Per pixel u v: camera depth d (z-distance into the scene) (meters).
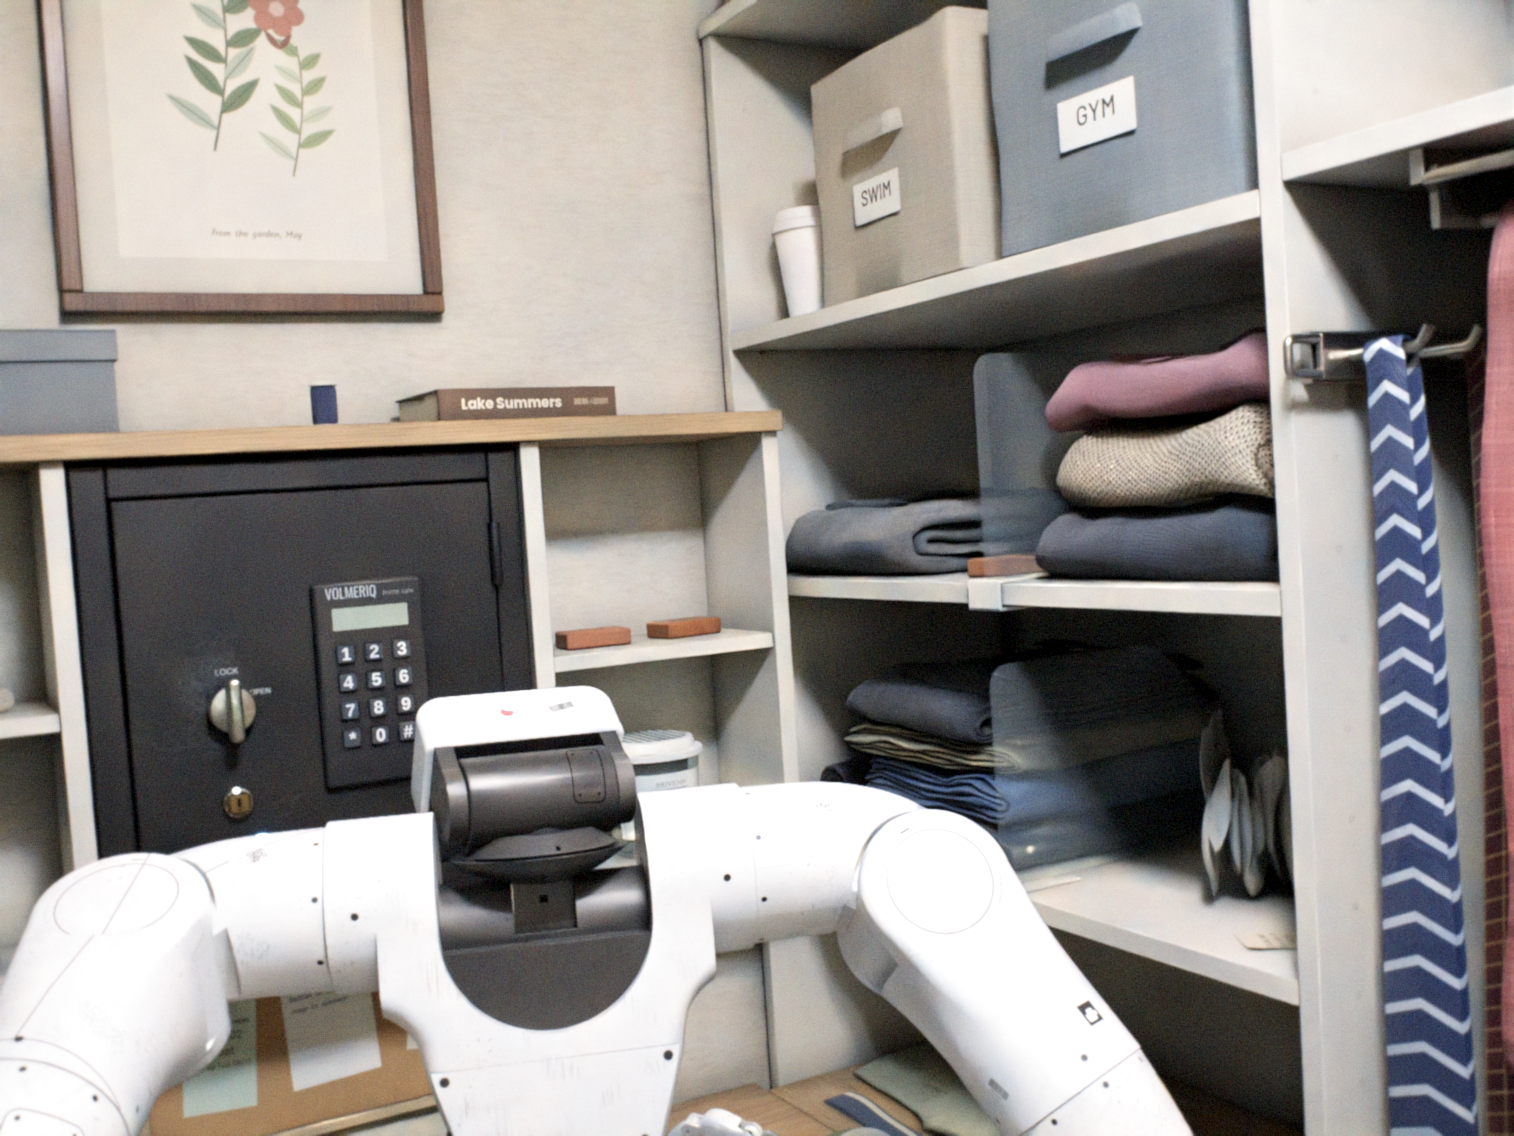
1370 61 1.065
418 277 1.563
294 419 1.512
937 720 1.469
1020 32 1.268
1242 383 1.122
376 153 1.540
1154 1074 0.842
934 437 1.860
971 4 1.655
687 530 1.729
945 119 1.358
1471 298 1.122
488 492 1.459
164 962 0.776
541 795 0.892
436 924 0.853
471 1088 0.848
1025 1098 0.824
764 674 1.635
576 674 1.663
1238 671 1.594
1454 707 1.115
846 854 0.898
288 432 1.346
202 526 1.323
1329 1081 1.051
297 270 1.502
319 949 0.847
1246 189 1.088
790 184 1.757
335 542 1.380
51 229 1.401
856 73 1.489
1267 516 1.120
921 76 1.387
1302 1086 1.560
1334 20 1.047
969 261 1.356
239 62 1.473
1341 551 1.053
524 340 1.631
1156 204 1.153
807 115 1.767
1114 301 1.483
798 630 1.766
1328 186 1.044
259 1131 1.490
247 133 1.477
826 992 1.788
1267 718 1.564
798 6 1.625
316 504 1.372
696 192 1.731
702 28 1.708
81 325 1.415
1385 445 1.004
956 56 1.344
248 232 1.479
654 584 1.709
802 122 1.764
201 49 1.455
